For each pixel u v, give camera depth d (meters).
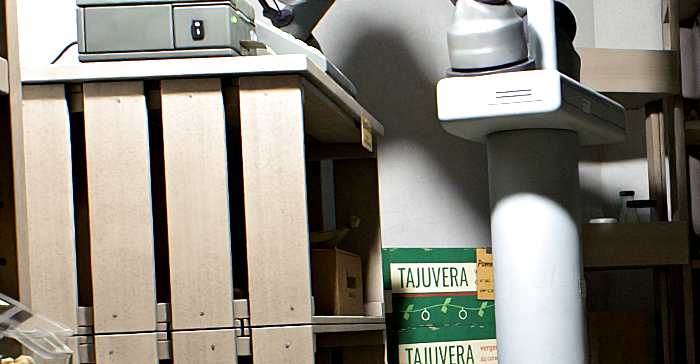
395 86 3.963
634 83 3.804
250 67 2.062
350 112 2.481
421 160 4.005
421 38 4.017
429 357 3.388
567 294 2.664
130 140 2.066
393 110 3.956
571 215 2.680
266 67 2.063
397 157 3.959
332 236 2.677
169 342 2.079
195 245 2.069
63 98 2.063
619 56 3.790
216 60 2.060
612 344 3.962
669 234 3.832
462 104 2.505
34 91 2.061
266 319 2.073
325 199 3.823
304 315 2.075
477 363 3.497
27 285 1.627
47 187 2.061
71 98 2.076
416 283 3.377
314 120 2.466
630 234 3.790
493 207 2.689
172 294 2.067
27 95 2.061
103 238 2.064
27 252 1.632
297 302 2.075
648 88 3.819
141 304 2.066
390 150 3.947
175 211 2.068
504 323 2.671
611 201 4.385
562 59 2.850
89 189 2.063
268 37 2.284
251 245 2.073
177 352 2.067
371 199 2.813
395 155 3.955
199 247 2.069
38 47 2.556
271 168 2.074
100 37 2.086
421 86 4.012
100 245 2.064
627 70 3.797
